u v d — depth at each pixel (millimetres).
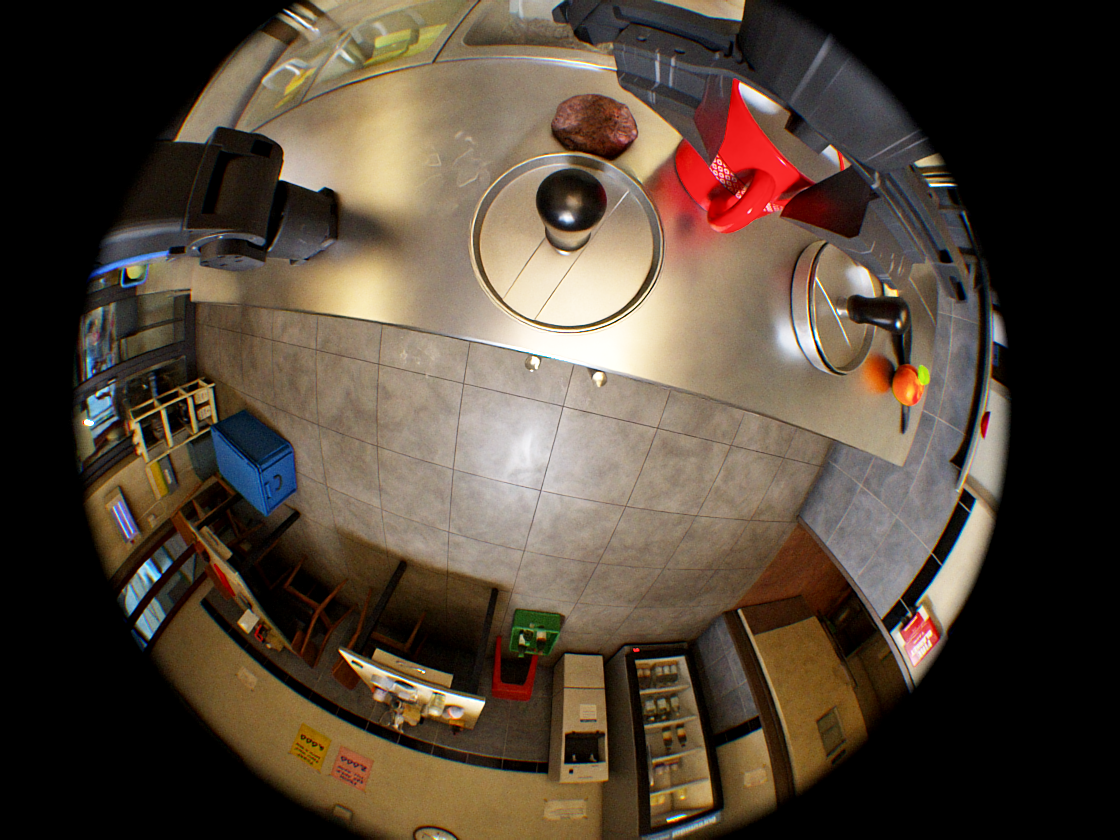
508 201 152
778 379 188
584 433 1159
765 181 81
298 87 119
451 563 1453
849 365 159
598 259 161
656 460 1179
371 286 186
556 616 1529
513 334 193
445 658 1721
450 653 1782
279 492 1234
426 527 1377
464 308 189
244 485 1063
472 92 132
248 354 1147
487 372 1107
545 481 1238
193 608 678
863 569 616
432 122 142
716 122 63
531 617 1502
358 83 117
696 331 184
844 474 971
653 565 1379
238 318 1079
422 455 1240
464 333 194
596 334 190
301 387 1182
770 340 180
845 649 1272
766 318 175
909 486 492
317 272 183
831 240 61
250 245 97
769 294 169
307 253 162
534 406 1137
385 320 194
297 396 1200
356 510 1395
